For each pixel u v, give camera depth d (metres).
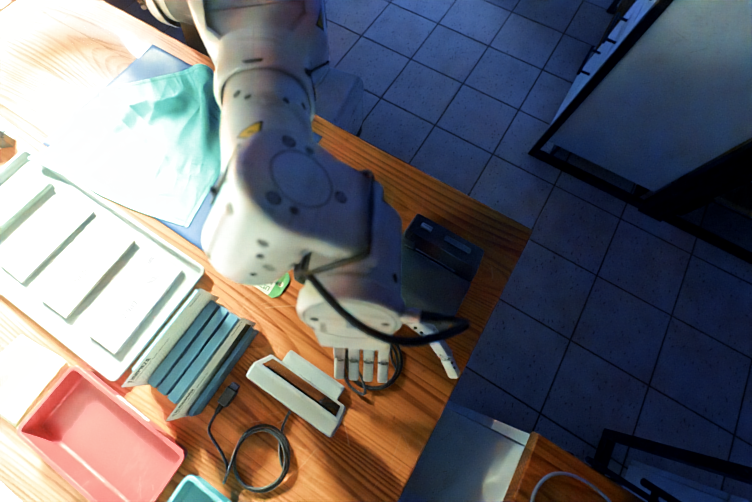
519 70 1.704
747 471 0.744
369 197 0.231
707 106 1.047
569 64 1.718
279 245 0.207
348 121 1.253
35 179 0.595
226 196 0.209
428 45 1.757
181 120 0.652
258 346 0.518
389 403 0.493
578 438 1.166
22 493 0.455
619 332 1.281
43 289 0.544
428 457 0.781
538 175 1.505
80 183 0.610
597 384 1.221
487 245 0.574
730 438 1.165
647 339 1.273
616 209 1.451
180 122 0.651
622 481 0.621
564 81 1.681
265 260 0.223
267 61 0.268
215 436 0.478
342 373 0.461
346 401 0.493
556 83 1.677
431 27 1.799
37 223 0.575
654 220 1.435
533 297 1.324
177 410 0.436
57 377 0.495
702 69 0.980
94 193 0.589
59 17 0.746
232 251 0.225
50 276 0.551
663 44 0.982
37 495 0.454
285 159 0.209
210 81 0.655
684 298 1.325
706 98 1.032
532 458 0.449
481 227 0.585
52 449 0.458
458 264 0.486
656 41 0.985
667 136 1.183
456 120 1.601
